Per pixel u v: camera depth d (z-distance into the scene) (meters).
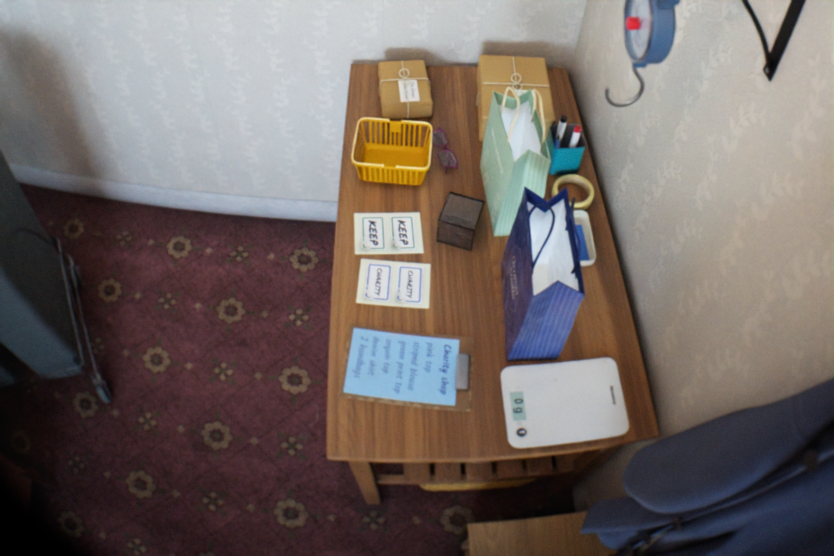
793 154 0.701
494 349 1.047
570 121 1.577
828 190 0.618
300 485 1.282
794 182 0.691
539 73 1.589
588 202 1.335
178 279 1.787
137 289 1.714
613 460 1.140
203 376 1.515
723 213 0.867
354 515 1.229
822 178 0.633
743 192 0.816
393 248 1.219
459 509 1.282
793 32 0.723
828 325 0.564
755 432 0.455
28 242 1.261
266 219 2.061
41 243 1.389
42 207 1.876
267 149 1.890
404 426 0.897
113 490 1.093
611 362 1.014
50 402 1.261
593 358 1.038
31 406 1.219
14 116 1.754
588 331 1.089
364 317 1.078
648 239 1.146
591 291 1.168
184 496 1.158
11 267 1.058
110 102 1.740
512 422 0.905
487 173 1.323
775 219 0.723
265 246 1.967
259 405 1.477
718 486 0.430
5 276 1.008
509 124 1.326
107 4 1.536
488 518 1.262
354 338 1.033
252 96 1.759
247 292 1.803
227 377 1.533
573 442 0.888
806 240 0.646
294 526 1.165
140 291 1.711
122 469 1.165
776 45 0.756
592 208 1.350
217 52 1.659
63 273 1.478
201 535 1.064
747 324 0.744
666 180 1.091
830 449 0.313
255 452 1.343
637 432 0.902
